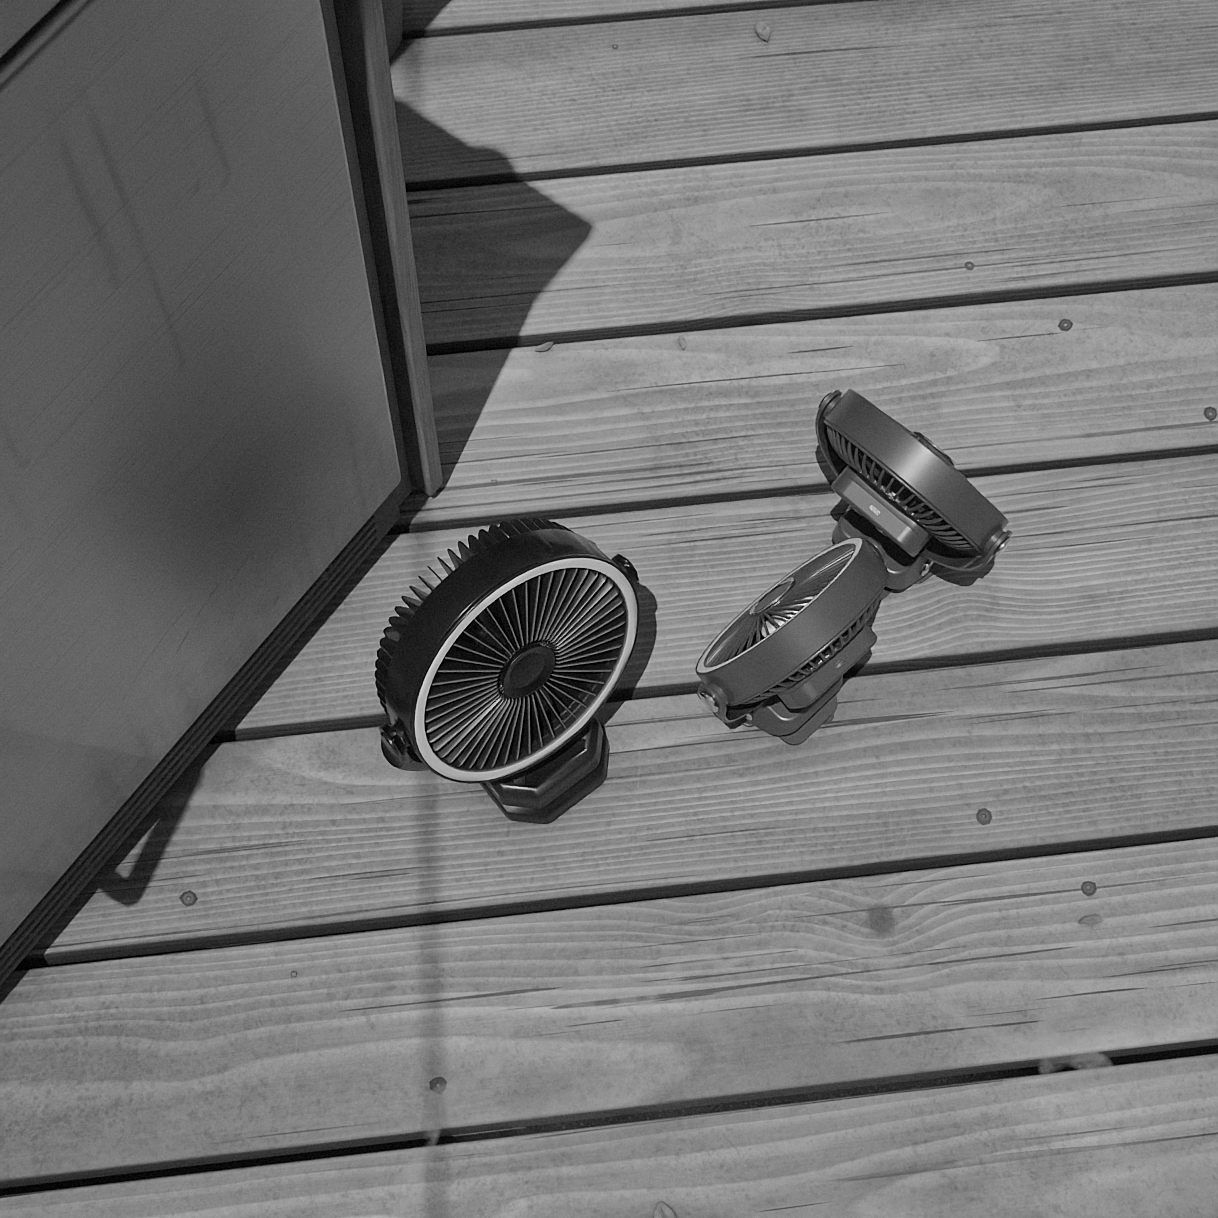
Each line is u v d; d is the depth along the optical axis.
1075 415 1.741
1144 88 1.867
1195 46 1.886
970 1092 1.526
